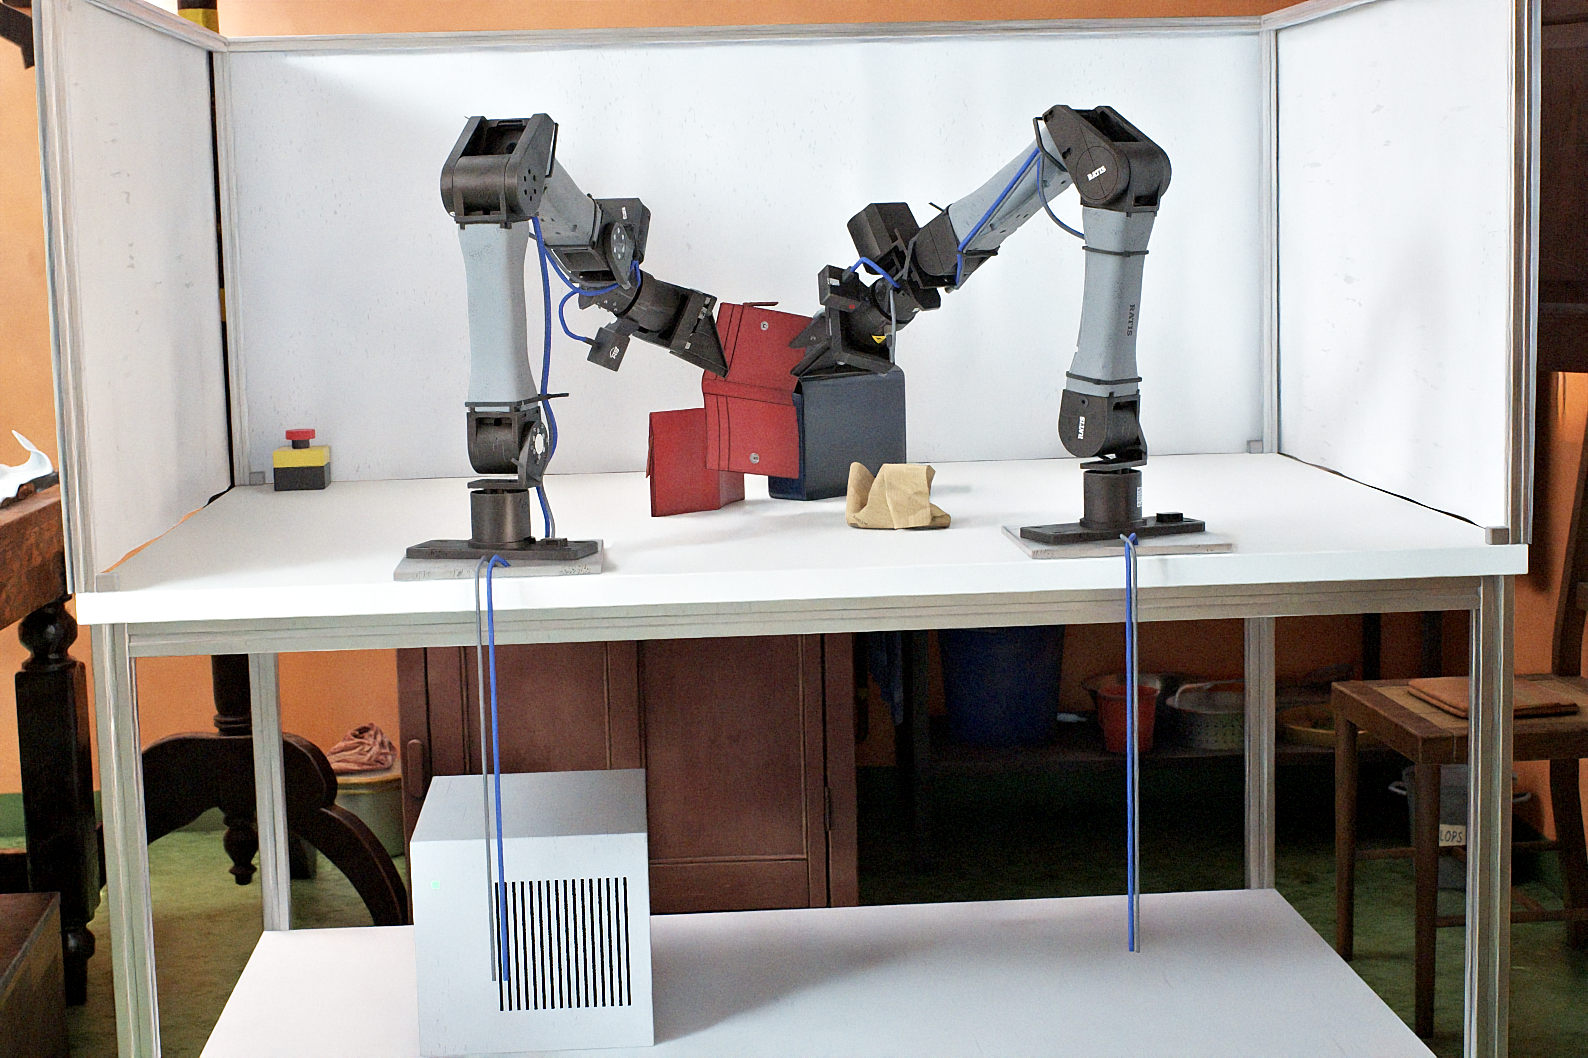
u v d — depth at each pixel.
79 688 3.828
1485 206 2.624
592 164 3.413
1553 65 3.525
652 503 2.927
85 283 2.538
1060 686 5.033
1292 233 3.416
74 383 2.403
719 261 3.439
